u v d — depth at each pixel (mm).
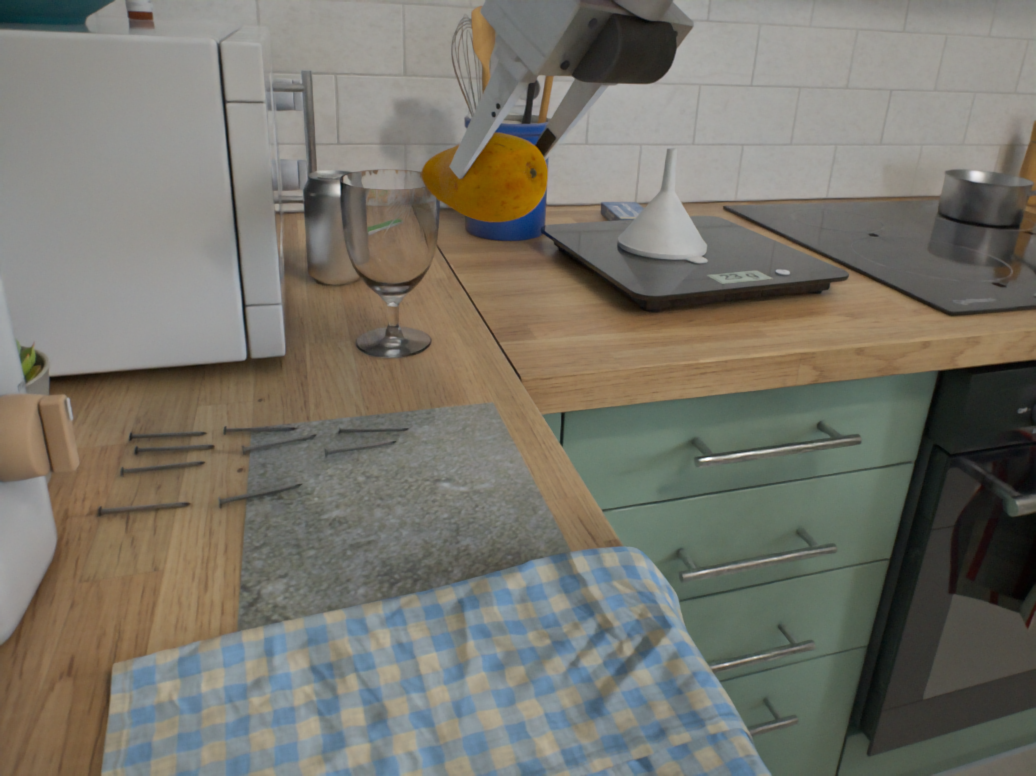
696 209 1327
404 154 1185
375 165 1177
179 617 397
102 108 551
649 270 897
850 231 1214
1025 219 1364
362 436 570
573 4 404
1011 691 1123
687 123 1316
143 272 599
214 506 484
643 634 396
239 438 561
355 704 349
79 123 550
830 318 860
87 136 554
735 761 333
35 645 375
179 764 319
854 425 886
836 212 1336
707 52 1281
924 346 821
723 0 1257
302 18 1073
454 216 1194
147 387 625
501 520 485
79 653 372
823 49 1347
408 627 387
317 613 403
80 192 566
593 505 507
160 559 437
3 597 365
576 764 327
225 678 357
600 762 329
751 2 1274
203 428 571
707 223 1122
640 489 819
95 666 365
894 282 977
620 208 1215
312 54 1094
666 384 732
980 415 885
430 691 358
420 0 1113
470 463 544
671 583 884
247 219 610
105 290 595
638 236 957
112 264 590
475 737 336
